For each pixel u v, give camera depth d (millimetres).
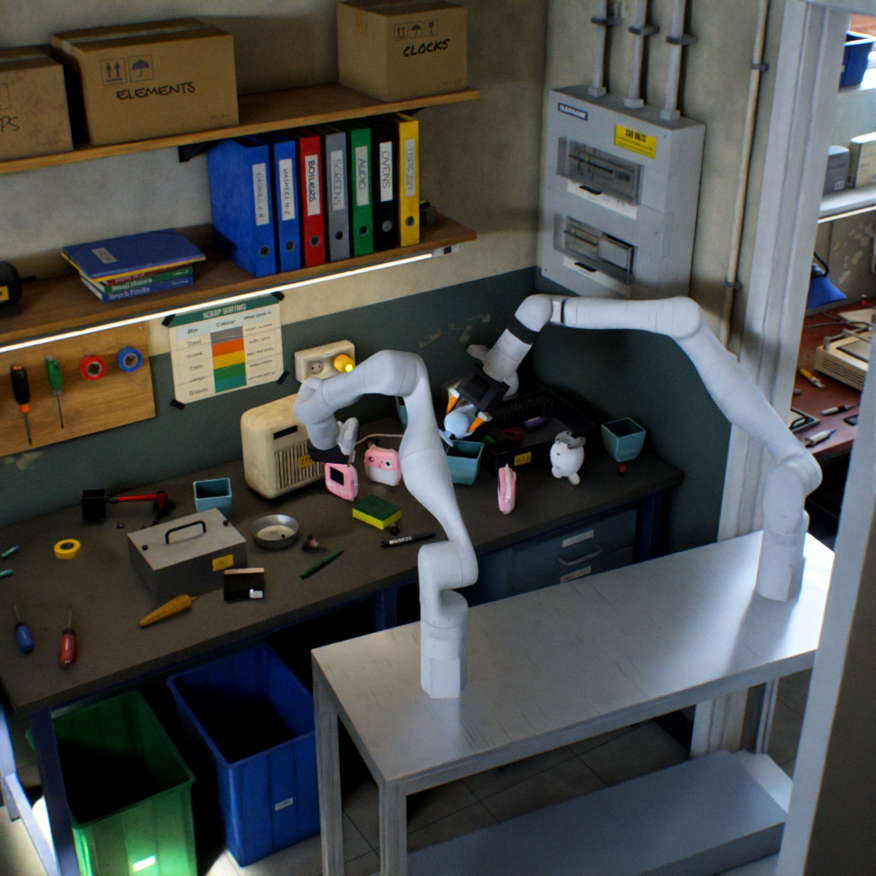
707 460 3229
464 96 2990
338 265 2996
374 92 2937
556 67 3351
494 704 2519
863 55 3719
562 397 3697
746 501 3159
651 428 3392
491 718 2483
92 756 3304
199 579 2870
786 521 2726
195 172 2992
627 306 2775
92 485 3185
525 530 3084
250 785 3131
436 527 3085
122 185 2910
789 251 2865
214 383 3251
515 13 3280
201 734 3159
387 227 3051
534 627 2738
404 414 3473
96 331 3011
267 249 2903
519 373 3798
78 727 3246
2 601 2823
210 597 2834
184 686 3375
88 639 2702
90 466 3161
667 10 2947
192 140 2678
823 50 2649
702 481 3266
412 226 3071
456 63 2964
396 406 3537
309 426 2899
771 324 2935
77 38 2609
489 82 3324
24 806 3219
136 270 2758
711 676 2593
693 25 2888
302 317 3313
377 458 3226
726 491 3174
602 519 3330
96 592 2852
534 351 3778
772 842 3060
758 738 3366
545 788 3492
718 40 2835
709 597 2833
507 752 2434
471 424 2974
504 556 3223
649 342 3308
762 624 2745
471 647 2678
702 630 2727
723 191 2940
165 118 2644
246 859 3237
